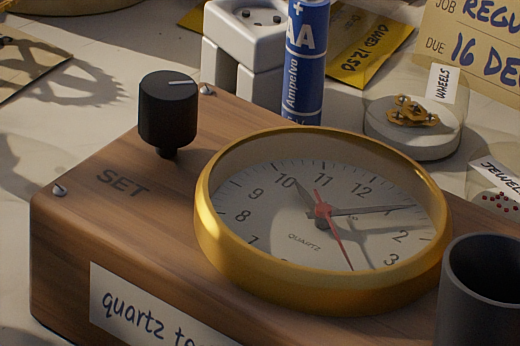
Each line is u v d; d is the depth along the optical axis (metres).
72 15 0.575
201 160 0.419
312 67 0.476
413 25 0.599
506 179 0.458
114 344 0.391
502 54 0.549
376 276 0.362
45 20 0.571
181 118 0.409
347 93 0.543
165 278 0.373
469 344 0.334
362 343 0.354
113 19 0.577
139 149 0.421
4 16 0.570
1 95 0.515
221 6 0.522
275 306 0.363
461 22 0.559
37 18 0.572
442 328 0.341
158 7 0.591
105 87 0.529
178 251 0.379
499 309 0.328
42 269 0.400
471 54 0.556
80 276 0.392
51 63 0.537
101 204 0.395
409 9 0.612
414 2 0.619
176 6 0.593
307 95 0.479
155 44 0.562
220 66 0.525
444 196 0.415
